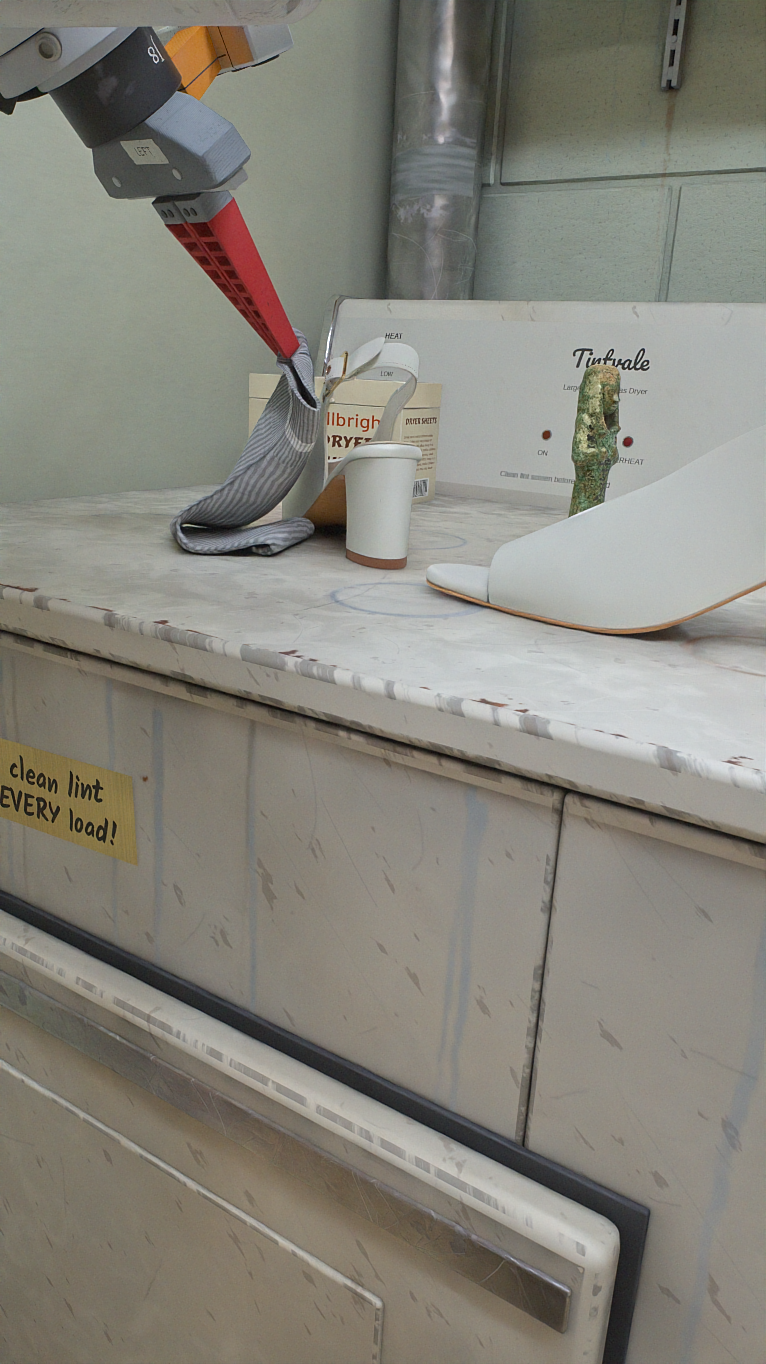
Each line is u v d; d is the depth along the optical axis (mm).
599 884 334
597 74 1011
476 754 345
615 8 988
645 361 838
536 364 890
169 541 618
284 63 973
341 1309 414
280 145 992
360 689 366
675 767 306
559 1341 355
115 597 467
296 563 570
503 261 1110
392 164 1066
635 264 1033
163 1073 446
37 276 796
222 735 417
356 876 393
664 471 828
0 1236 567
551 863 343
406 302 968
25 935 506
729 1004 318
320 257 1079
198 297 944
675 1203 346
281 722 397
